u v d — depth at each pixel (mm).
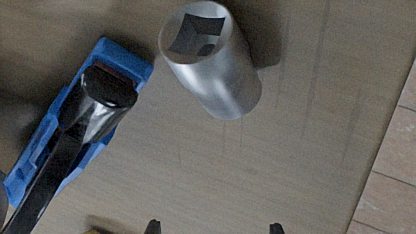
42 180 387
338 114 317
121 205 553
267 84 325
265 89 329
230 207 456
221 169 418
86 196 576
